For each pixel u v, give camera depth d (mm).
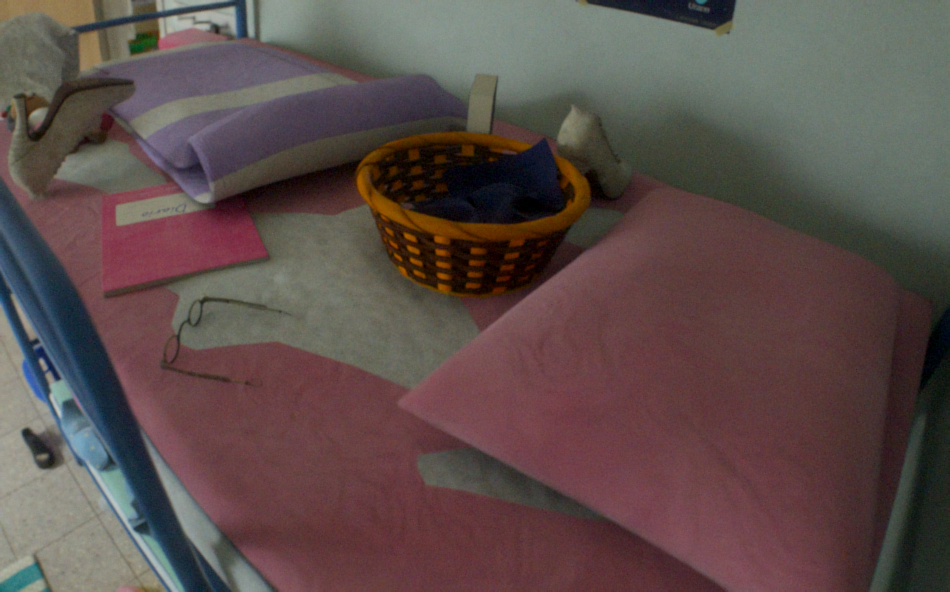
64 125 767
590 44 1063
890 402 593
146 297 631
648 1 954
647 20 971
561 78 1135
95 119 802
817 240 689
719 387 449
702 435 413
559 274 591
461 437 468
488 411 453
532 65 1165
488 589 400
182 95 1073
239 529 417
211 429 492
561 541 438
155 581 1601
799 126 878
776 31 839
